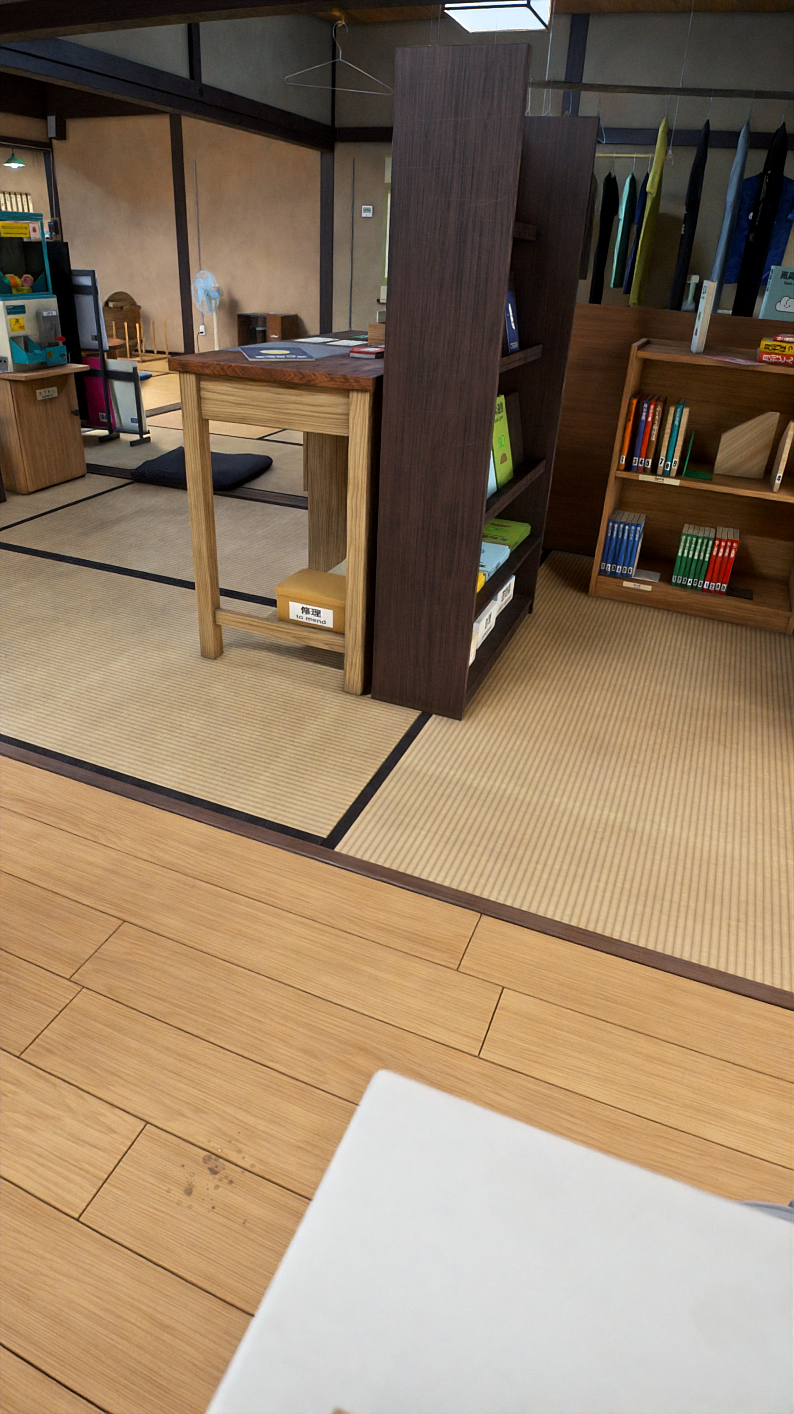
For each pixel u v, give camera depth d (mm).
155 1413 714
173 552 2779
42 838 1434
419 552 1703
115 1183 906
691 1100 1033
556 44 5306
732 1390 177
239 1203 895
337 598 1887
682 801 1623
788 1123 1006
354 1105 1010
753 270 3116
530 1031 1122
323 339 2174
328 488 2407
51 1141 945
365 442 1635
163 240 7096
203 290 6762
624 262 5472
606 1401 175
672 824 1555
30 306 3106
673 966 1231
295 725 1815
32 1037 1071
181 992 1153
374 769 1676
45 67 3590
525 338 2076
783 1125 1003
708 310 2170
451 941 1266
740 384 2383
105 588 2470
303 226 6565
